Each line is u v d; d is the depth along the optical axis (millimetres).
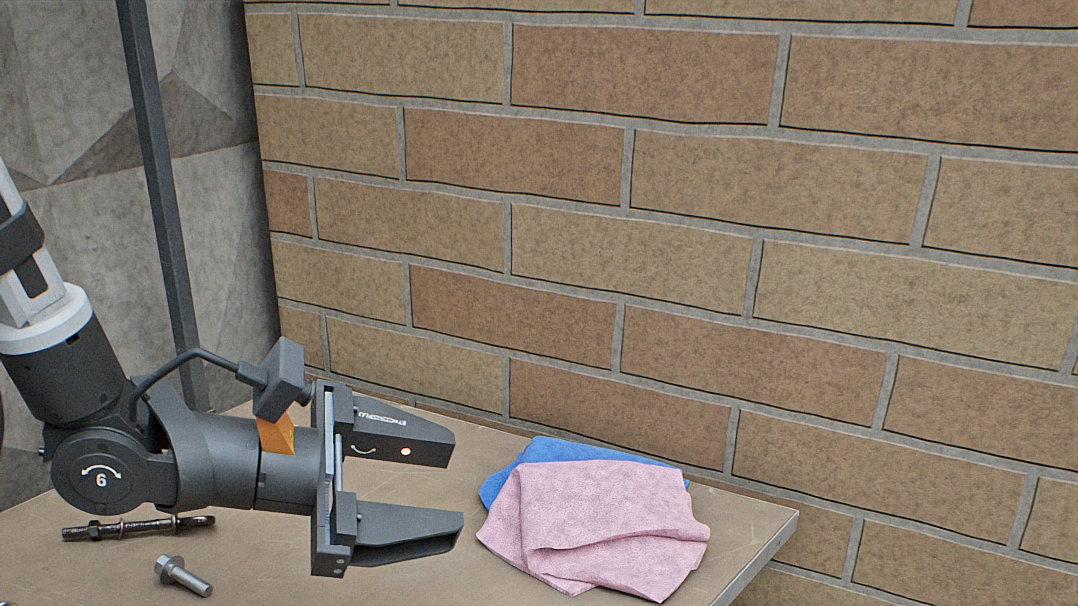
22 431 1074
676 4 863
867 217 853
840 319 903
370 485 1028
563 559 870
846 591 1017
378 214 1135
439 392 1200
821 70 823
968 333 849
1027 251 799
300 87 1118
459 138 1036
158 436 672
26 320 561
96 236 1095
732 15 842
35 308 561
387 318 1194
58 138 1032
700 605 841
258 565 903
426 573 888
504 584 872
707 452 1036
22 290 553
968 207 808
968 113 780
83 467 619
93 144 1057
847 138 835
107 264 1114
